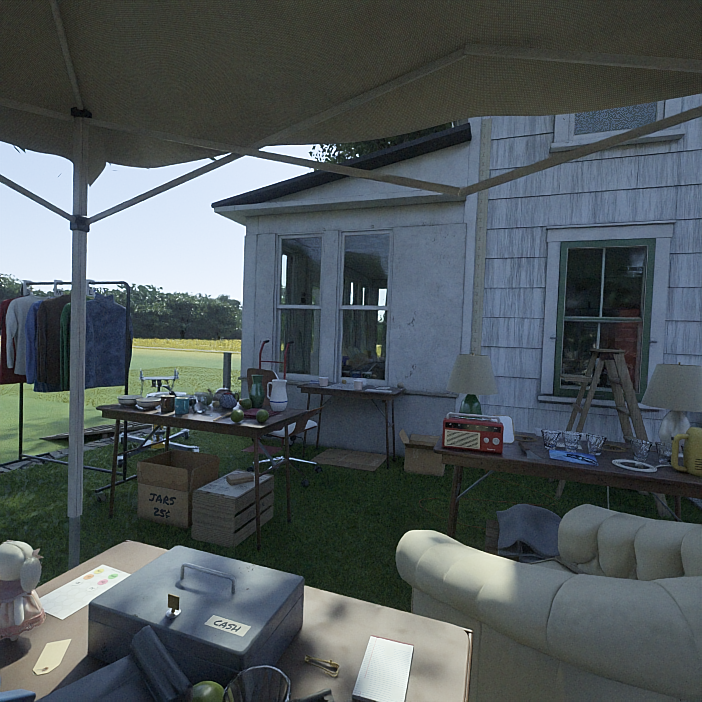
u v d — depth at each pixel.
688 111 0.790
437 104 1.048
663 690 0.655
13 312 3.130
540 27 0.838
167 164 1.296
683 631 0.658
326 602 0.821
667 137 3.393
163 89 1.143
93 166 1.437
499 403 3.929
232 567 0.778
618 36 0.842
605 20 0.806
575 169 3.690
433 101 1.043
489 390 2.117
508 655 0.909
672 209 3.453
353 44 0.875
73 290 1.318
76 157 1.304
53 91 1.232
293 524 2.653
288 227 4.623
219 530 2.366
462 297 3.989
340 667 0.662
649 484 1.623
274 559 2.238
